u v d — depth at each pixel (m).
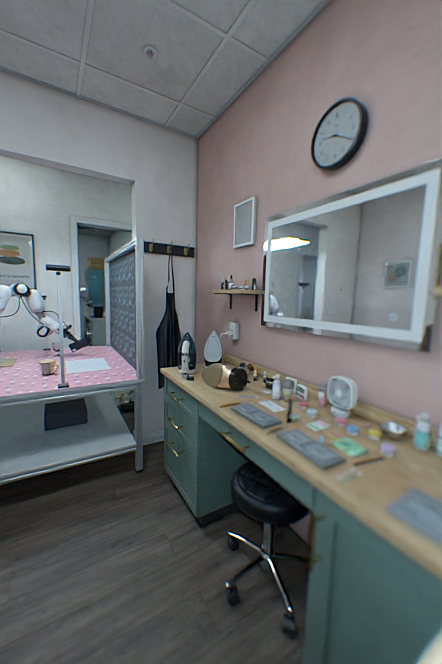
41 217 2.851
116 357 2.584
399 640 0.629
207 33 1.419
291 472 0.889
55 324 2.461
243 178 1.843
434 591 0.558
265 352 1.724
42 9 1.322
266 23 1.359
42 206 2.844
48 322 2.431
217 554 1.414
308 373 1.438
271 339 1.671
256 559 1.269
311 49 1.340
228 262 2.039
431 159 0.943
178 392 1.703
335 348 1.294
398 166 1.032
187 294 2.491
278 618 1.139
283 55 1.496
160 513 1.669
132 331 2.209
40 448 1.900
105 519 1.613
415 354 1.009
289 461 0.863
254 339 1.813
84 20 1.369
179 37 1.446
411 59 0.981
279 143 1.548
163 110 2.021
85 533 1.516
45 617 1.120
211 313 2.288
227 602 1.193
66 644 1.036
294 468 0.846
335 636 0.779
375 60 1.087
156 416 2.475
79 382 1.836
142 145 2.153
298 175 1.441
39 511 1.658
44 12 1.336
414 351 1.011
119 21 1.369
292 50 1.441
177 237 2.382
